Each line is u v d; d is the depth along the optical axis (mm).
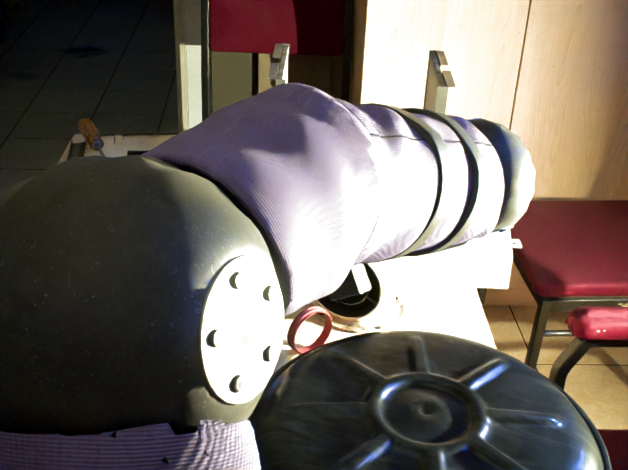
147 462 223
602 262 1954
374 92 2256
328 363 990
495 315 2580
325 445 872
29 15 5192
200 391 229
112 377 219
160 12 5369
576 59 2233
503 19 2175
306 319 1208
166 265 225
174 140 293
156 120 3823
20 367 220
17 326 219
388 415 914
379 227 350
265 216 271
